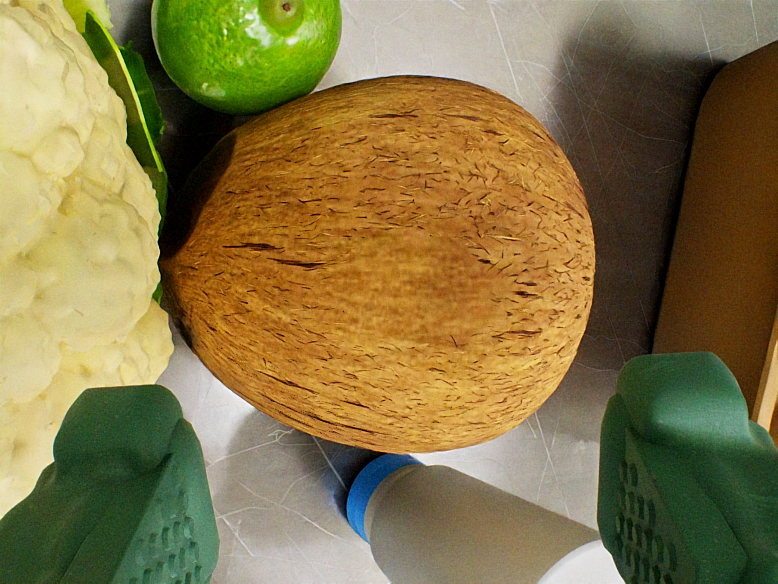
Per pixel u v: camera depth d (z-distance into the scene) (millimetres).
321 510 281
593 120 321
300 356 169
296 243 163
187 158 229
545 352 177
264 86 184
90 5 180
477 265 163
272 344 170
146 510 83
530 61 296
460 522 227
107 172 141
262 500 266
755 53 334
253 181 171
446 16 270
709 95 348
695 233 345
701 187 345
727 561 68
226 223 170
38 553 77
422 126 171
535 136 182
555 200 174
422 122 172
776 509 77
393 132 169
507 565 203
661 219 359
